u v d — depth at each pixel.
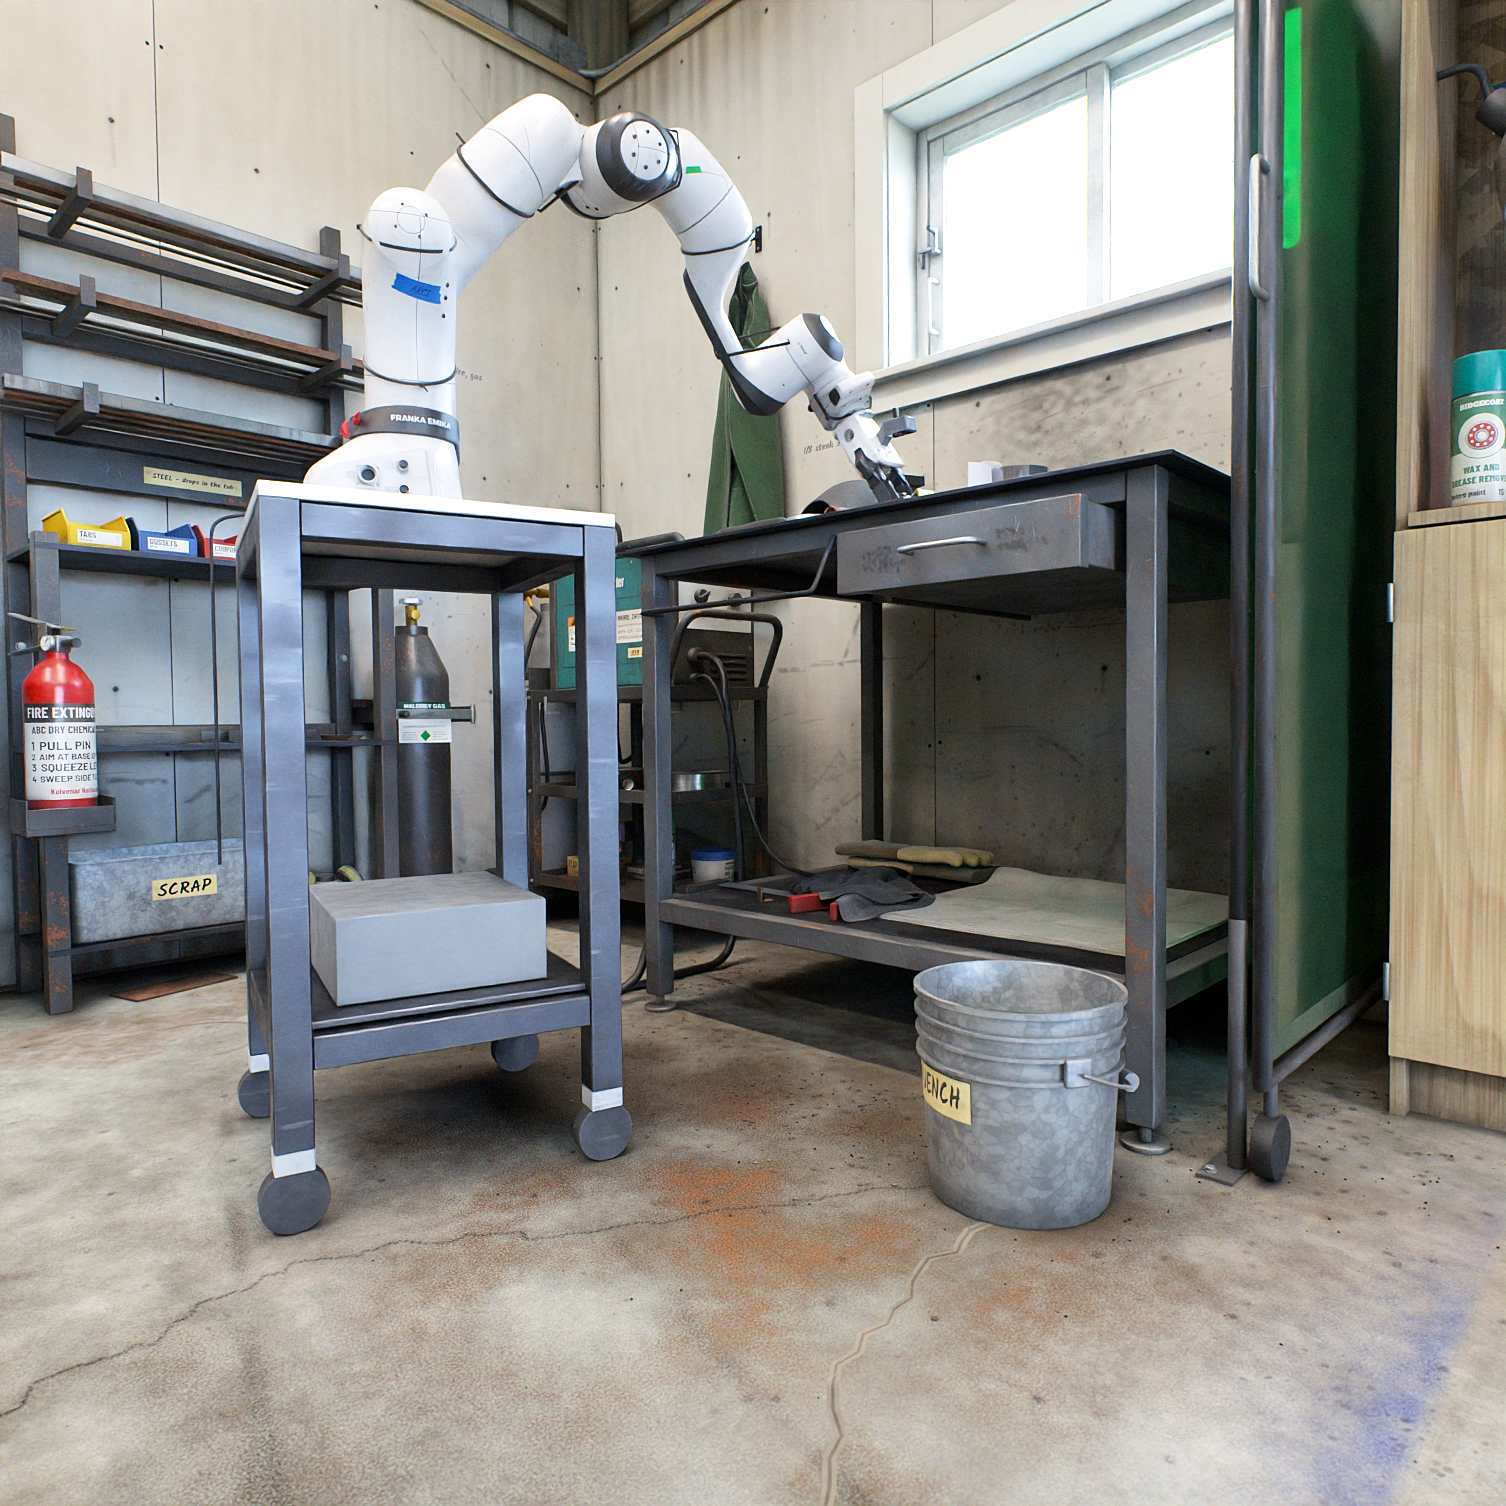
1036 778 2.184
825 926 1.636
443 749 2.579
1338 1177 1.193
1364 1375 0.836
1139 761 1.257
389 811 2.386
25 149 2.090
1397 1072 1.373
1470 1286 0.964
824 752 2.584
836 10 2.487
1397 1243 1.043
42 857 1.907
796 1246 1.048
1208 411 1.918
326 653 2.556
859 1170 1.223
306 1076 1.077
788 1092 1.480
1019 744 2.209
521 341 2.954
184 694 2.322
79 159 2.159
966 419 2.274
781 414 2.649
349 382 2.472
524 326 2.960
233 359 2.307
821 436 2.560
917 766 2.392
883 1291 0.965
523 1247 1.052
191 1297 0.966
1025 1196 1.073
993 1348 0.876
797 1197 1.156
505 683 1.547
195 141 2.321
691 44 2.835
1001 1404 0.805
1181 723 1.970
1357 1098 1.437
